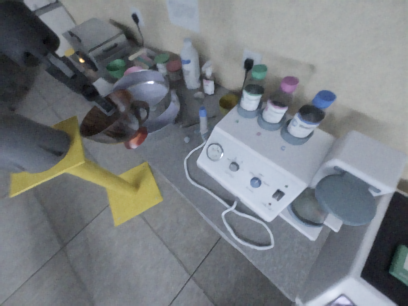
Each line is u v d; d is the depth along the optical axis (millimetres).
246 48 607
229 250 1218
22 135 572
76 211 1476
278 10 458
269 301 1060
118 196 1493
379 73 407
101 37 927
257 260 463
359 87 455
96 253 1295
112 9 1063
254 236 493
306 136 425
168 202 1436
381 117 470
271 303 1055
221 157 506
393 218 459
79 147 721
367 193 335
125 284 1178
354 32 387
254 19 518
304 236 480
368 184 343
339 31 403
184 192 579
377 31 362
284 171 418
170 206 1417
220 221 522
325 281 465
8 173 1752
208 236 1276
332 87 502
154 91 680
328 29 415
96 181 1012
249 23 537
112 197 1493
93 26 1007
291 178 411
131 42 1128
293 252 464
